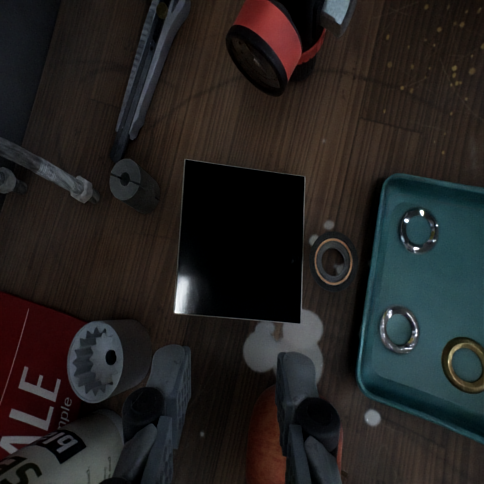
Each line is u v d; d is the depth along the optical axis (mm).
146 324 278
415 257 243
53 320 290
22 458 193
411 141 257
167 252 282
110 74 314
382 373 238
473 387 226
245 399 256
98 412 265
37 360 288
